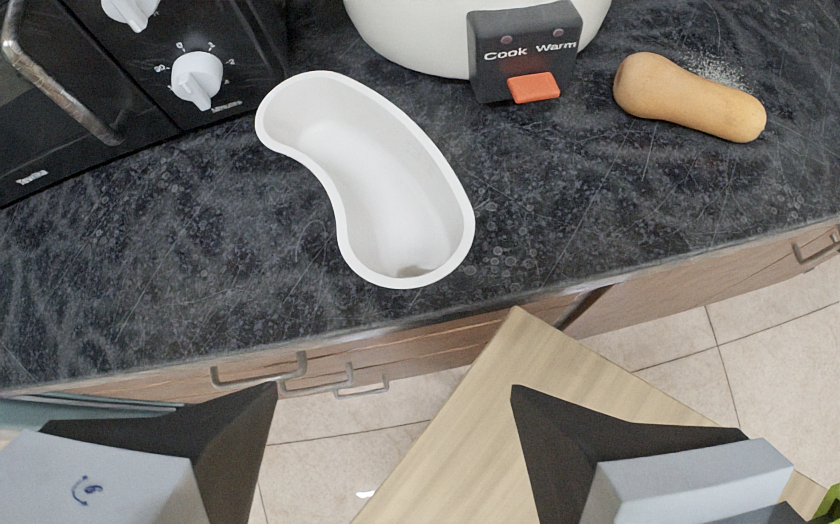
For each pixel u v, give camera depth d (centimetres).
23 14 20.2
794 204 33.0
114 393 58.6
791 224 32.4
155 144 40.7
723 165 34.7
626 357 110.2
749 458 6.9
